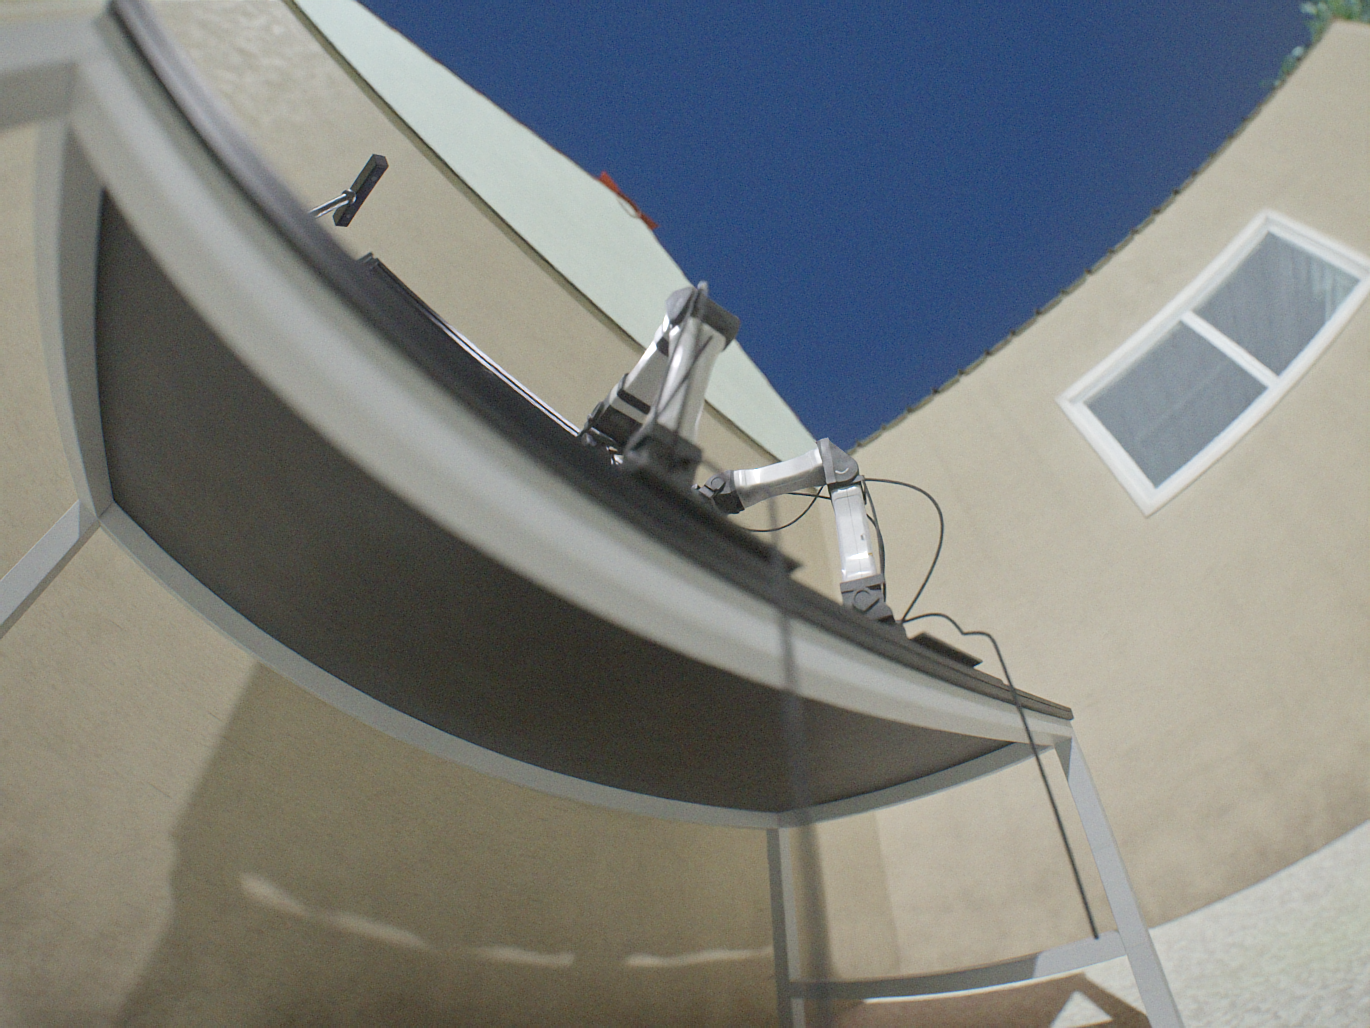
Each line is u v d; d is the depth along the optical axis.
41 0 0.490
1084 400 2.194
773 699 0.457
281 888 0.241
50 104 0.109
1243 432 1.418
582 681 0.429
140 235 0.203
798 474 0.926
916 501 2.498
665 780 0.657
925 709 0.409
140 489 0.328
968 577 1.965
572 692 0.445
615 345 2.406
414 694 0.494
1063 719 0.675
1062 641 1.455
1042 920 0.643
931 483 2.514
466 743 0.586
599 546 0.276
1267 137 2.064
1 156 0.376
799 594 0.379
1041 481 2.047
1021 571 1.805
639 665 0.407
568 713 0.481
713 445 2.512
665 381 0.556
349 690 0.505
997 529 2.040
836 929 0.793
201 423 0.273
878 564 2.363
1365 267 1.245
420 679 0.461
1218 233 2.065
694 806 0.774
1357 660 0.566
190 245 0.167
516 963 0.369
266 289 0.193
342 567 0.347
